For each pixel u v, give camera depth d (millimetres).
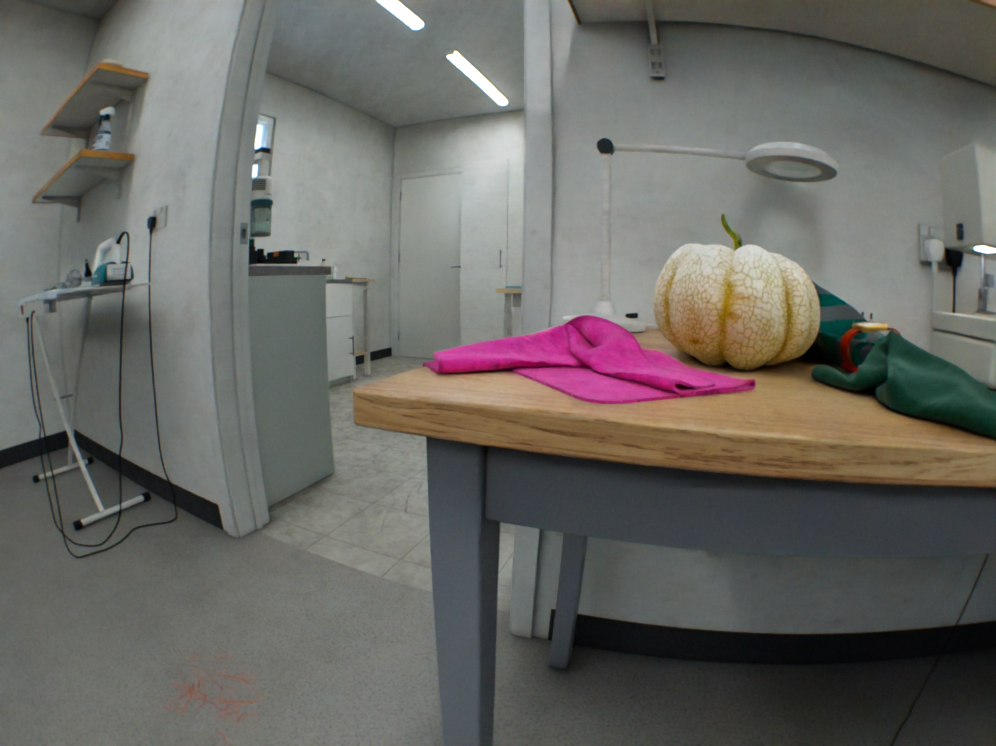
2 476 1416
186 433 1424
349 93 3777
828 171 560
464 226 4286
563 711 799
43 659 602
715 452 226
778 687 760
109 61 1171
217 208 1209
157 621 903
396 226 5133
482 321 4391
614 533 297
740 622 861
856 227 656
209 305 1253
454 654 359
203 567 1198
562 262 879
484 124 4572
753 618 848
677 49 709
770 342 361
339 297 3712
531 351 400
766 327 355
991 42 312
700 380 317
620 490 290
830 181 659
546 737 729
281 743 646
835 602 770
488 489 324
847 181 644
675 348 544
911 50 468
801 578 797
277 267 1610
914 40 434
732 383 317
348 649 965
